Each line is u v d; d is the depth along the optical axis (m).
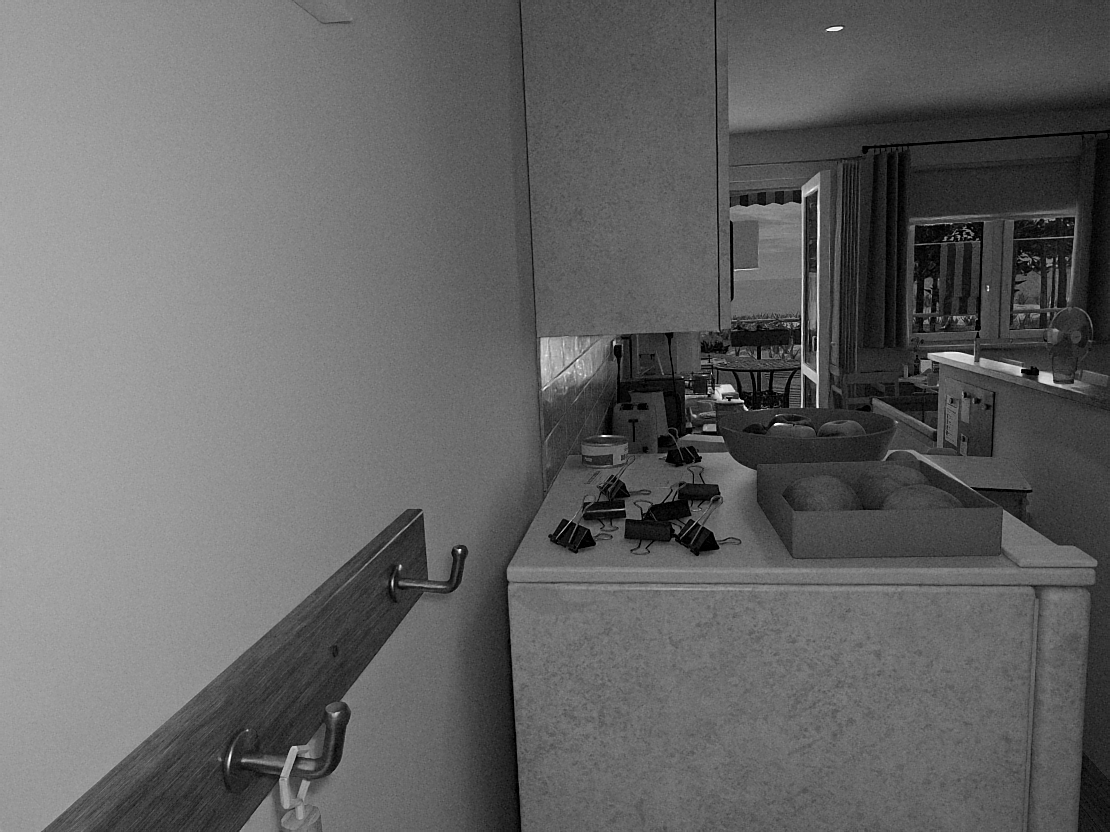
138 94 0.331
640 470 1.200
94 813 0.277
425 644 0.700
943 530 0.778
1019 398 2.867
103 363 0.307
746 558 0.803
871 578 0.761
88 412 0.298
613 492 1.042
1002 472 2.538
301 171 0.480
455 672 0.795
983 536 0.775
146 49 0.337
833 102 5.224
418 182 0.712
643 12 1.238
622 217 1.292
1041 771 0.770
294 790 0.452
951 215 6.036
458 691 0.805
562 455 1.601
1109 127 5.839
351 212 0.556
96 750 0.298
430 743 0.708
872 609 0.764
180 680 0.350
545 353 1.405
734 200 7.267
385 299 0.620
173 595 0.346
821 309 5.484
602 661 0.810
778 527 0.863
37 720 0.271
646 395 3.064
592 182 1.289
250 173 0.420
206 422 0.374
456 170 0.846
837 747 0.791
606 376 2.869
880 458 1.065
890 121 5.966
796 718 0.792
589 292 1.318
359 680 0.550
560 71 1.268
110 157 0.313
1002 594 0.746
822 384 5.564
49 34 0.283
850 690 0.780
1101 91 5.258
